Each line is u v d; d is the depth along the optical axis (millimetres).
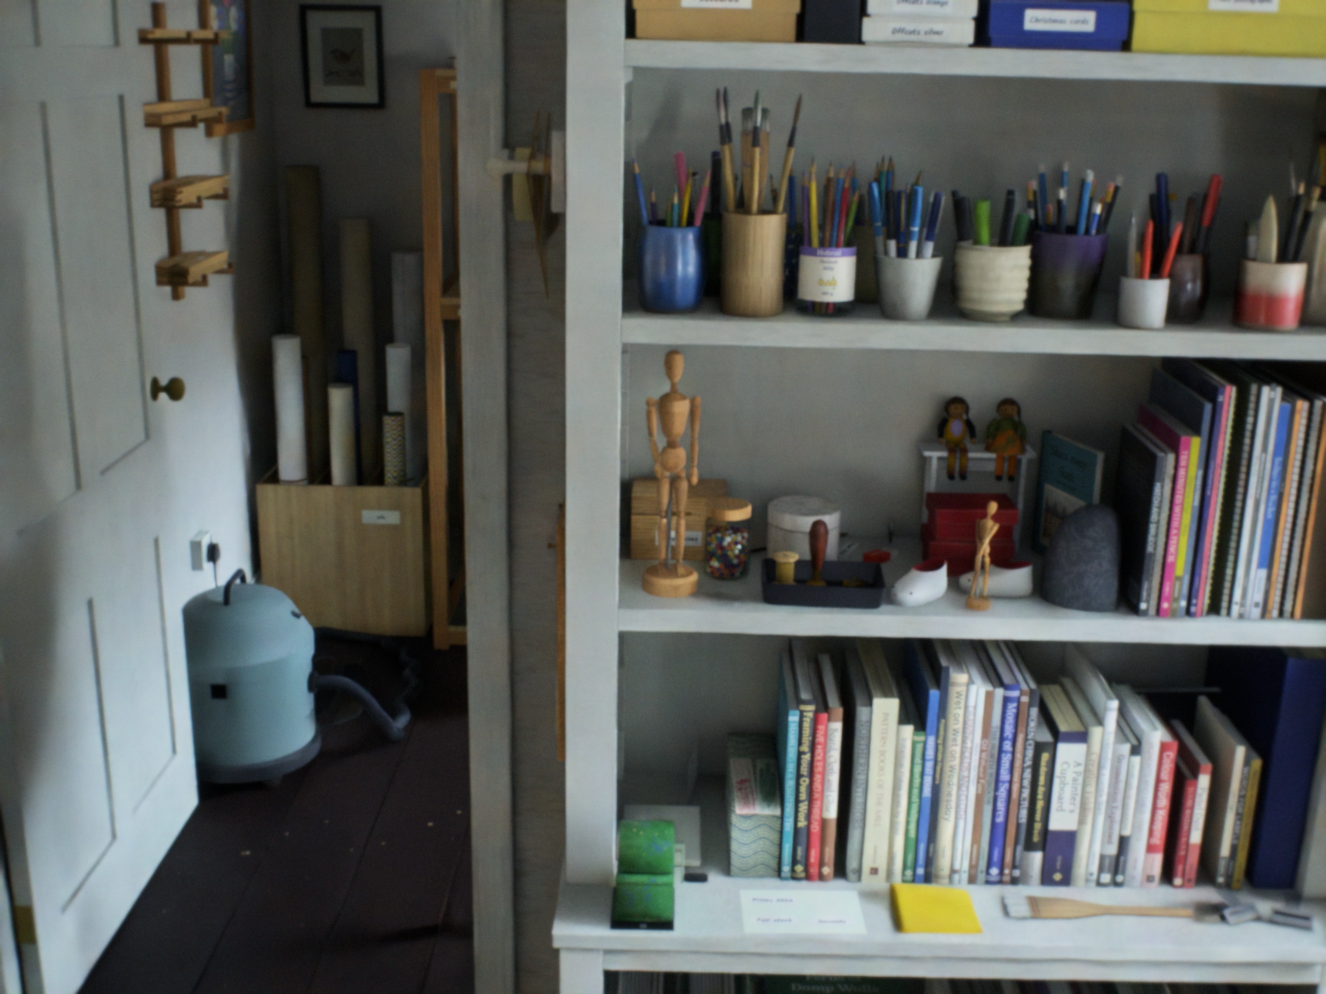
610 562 1756
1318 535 1760
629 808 2054
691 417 1793
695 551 1947
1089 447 1895
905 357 1991
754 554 1981
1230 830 1871
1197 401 1737
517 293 1916
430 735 3790
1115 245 1944
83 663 2755
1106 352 1683
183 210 3689
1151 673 2119
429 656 4277
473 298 1905
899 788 1858
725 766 2169
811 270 1691
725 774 2173
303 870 3161
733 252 1688
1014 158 1914
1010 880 1896
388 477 4327
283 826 3336
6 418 2413
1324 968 1798
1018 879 1895
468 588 2035
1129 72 1594
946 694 1820
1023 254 1678
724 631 1786
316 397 4529
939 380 1999
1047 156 1912
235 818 3363
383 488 4286
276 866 3173
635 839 1777
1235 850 1879
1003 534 1895
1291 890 1896
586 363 1687
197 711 3390
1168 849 1914
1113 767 1848
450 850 3253
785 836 1879
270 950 2879
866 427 2019
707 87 1892
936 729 1838
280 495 4296
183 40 3262
